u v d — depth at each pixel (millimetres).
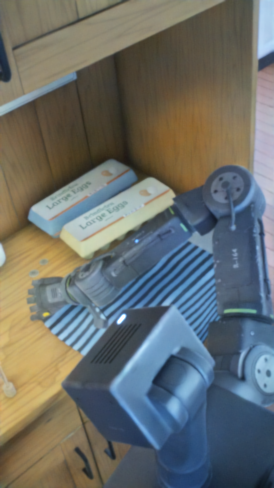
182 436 611
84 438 1320
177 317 607
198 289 1316
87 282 1038
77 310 1288
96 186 1512
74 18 792
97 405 582
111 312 1271
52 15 768
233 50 1145
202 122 1335
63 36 786
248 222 953
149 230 1034
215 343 902
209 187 995
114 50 856
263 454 725
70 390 598
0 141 1357
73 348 1216
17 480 1216
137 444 586
